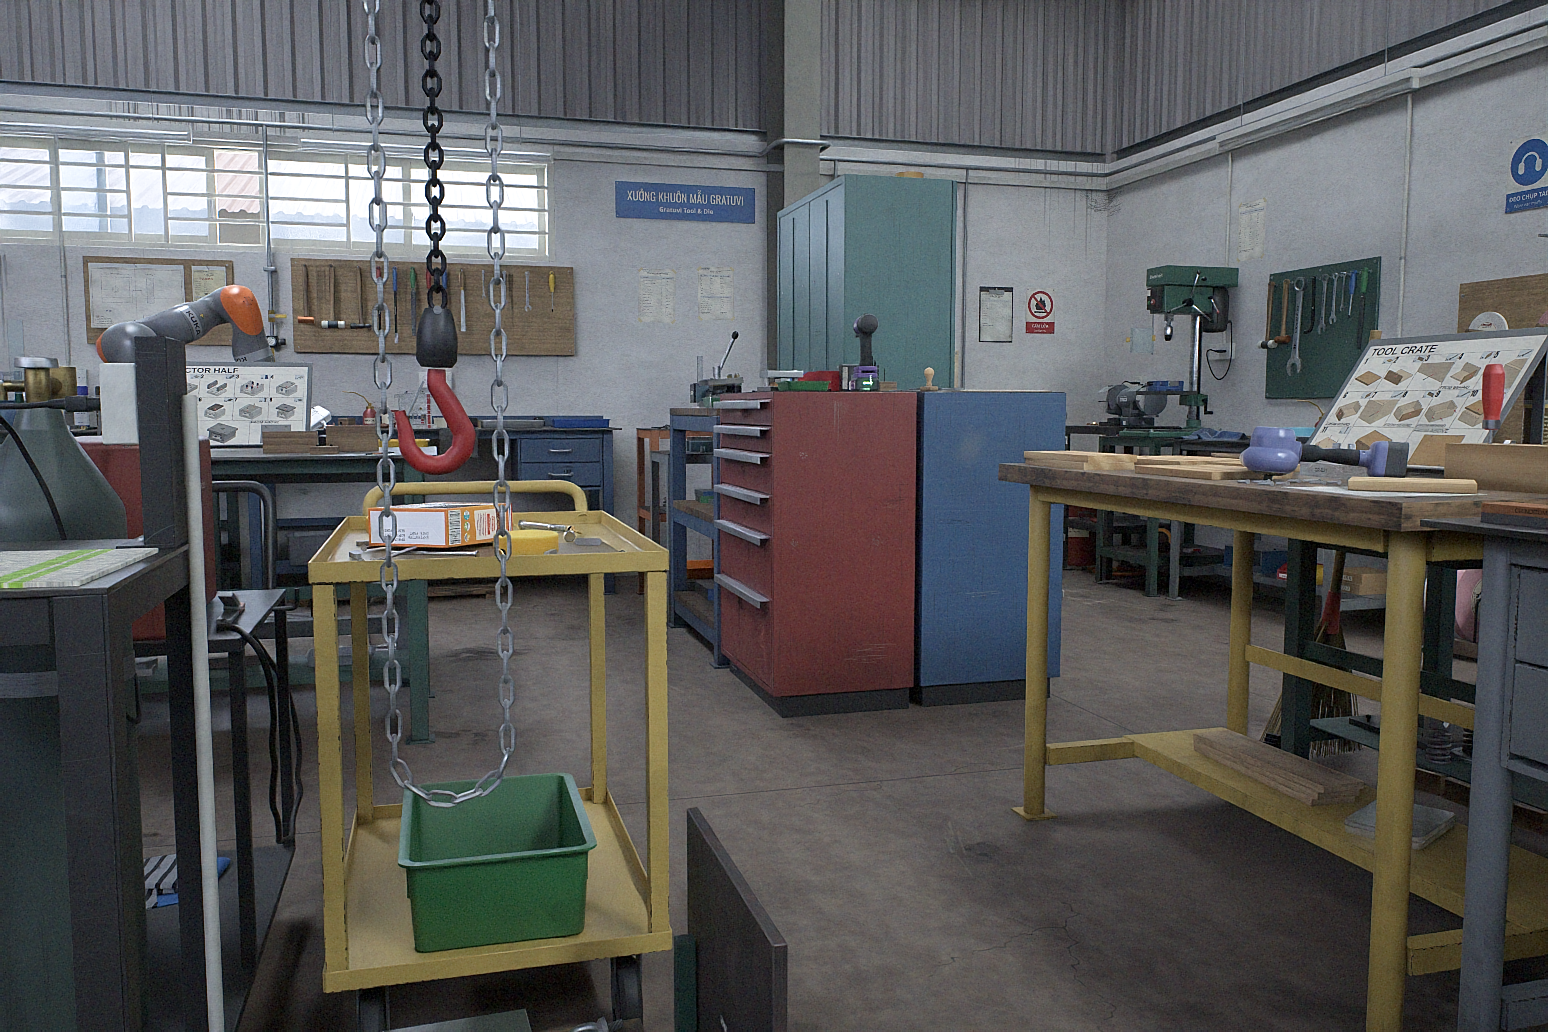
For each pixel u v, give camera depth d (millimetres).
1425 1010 1871
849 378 3980
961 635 3780
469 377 6423
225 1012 1618
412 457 1225
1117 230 7279
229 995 1665
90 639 967
